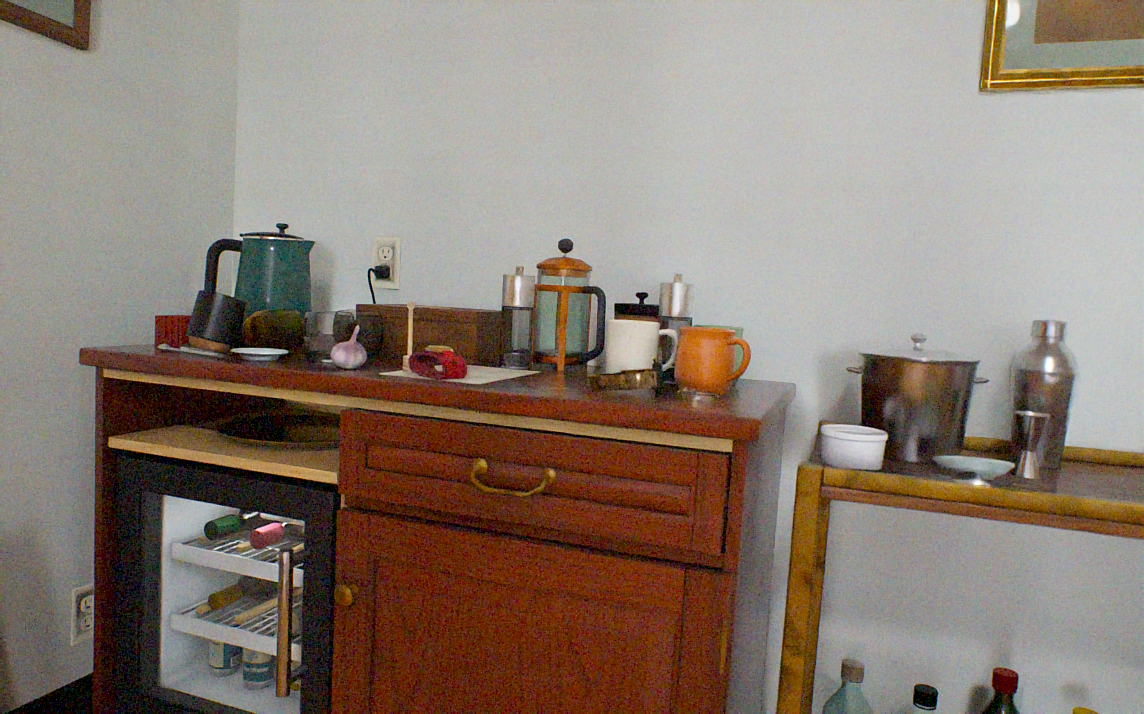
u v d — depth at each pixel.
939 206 1.384
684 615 1.037
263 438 1.460
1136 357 1.295
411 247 1.746
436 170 1.715
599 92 1.582
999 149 1.347
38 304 1.475
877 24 1.402
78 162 1.526
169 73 1.703
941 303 1.391
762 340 1.500
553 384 1.231
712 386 1.204
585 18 1.584
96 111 1.552
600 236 1.598
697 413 1.019
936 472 1.126
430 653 1.173
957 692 1.415
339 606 1.223
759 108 1.479
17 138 1.415
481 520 1.155
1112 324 1.304
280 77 1.841
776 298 1.487
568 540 1.110
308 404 1.822
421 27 1.710
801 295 1.472
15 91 1.405
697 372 1.203
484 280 1.690
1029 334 1.347
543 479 1.077
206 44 1.789
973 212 1.366
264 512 1.317
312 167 1.824
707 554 1.044
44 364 1.496
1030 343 1.216
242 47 1.874
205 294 1.363
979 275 1.368
